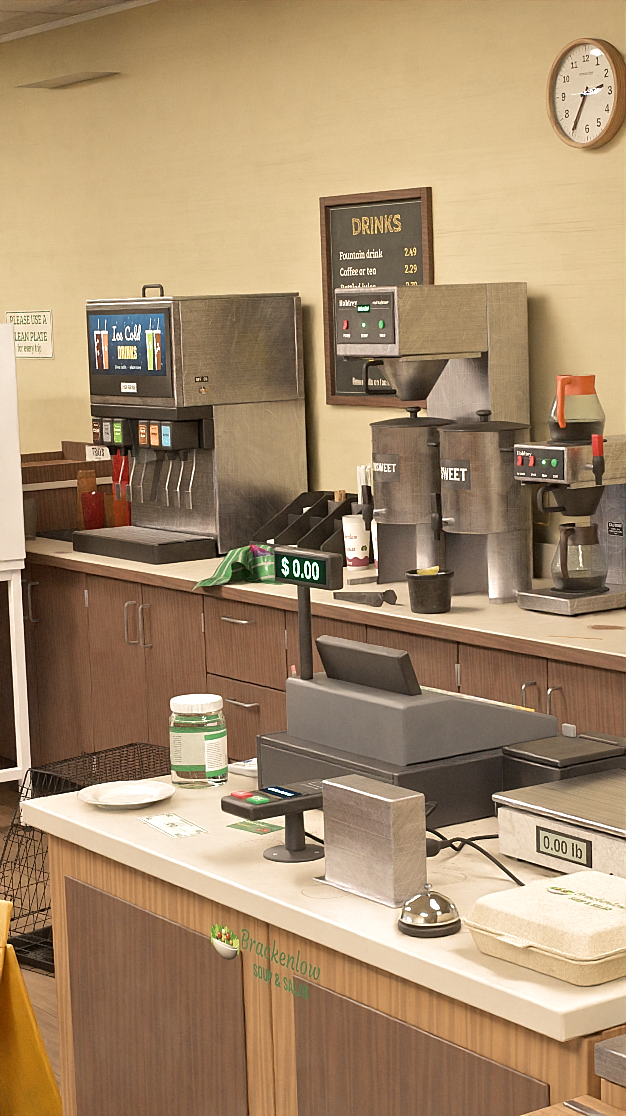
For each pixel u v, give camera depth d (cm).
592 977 256.9
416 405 665.2
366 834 299.2
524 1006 255.5
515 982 260.8
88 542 719.3
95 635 708.1
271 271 729.3
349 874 303.8
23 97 867.7
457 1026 274.0
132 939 344.2
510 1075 264.7
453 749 341.4
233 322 691.5
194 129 761.3
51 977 555.2
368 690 348.0
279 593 608.6
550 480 544.5
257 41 722.3
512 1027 264.4
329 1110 300.3
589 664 498.4
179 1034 334.4
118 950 348.6
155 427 692.3
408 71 655.1
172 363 681.2
